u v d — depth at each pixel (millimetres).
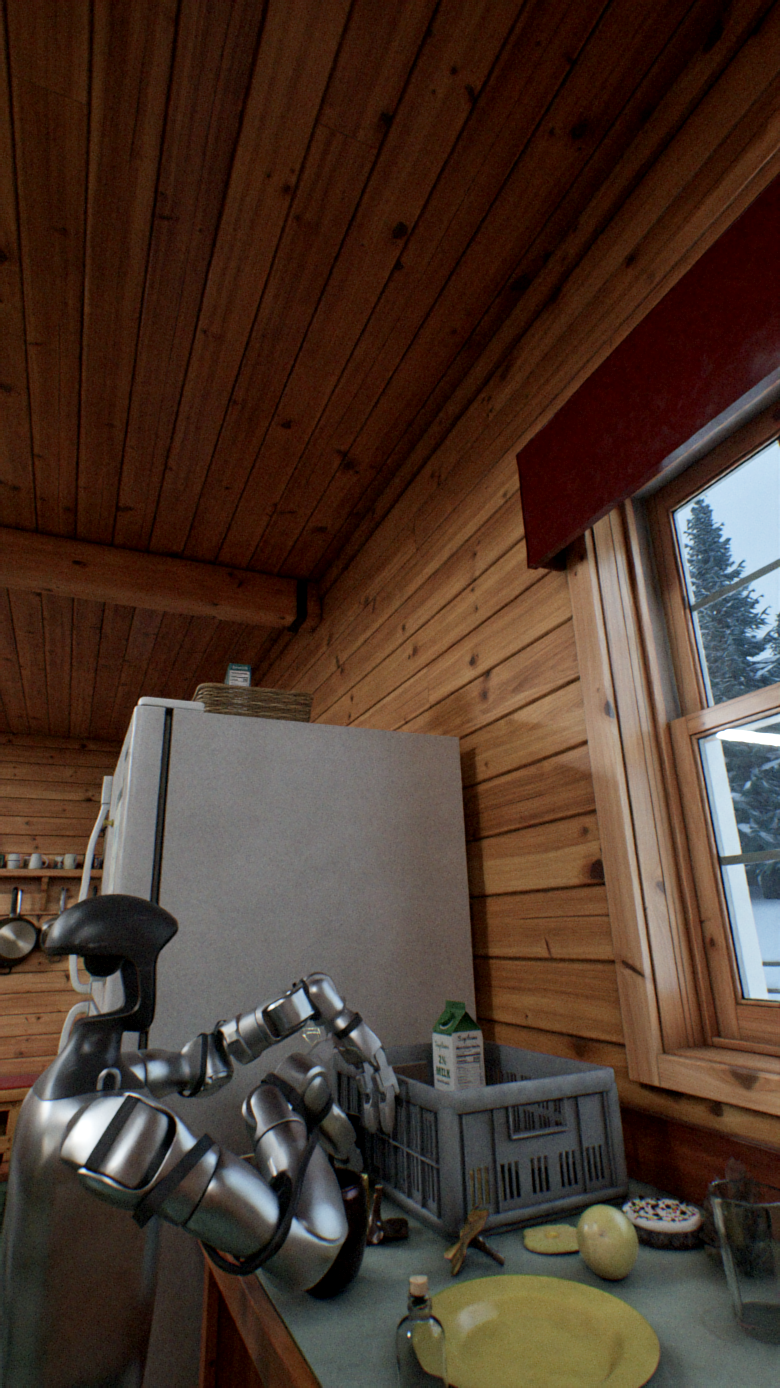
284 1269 614
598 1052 1191
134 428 2065
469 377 1878
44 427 2052
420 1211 916
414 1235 891
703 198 1180
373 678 2336
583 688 1299
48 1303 607
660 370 1096
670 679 1310
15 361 1816
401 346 1802
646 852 1160
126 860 1282
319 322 1724
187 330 1737
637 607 1330
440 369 1879
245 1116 763
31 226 1475
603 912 1216
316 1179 681
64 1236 623
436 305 1688
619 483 1166
